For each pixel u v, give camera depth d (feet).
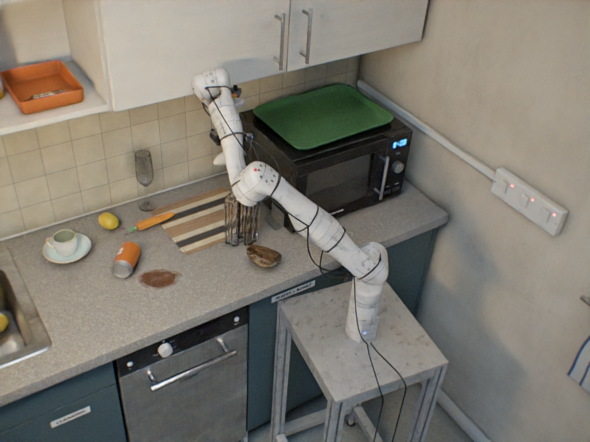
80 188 7.333
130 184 7.677
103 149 7.218
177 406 7.247
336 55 6.884
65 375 5.897
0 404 5.660
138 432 7.119
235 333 7.089
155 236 7.335
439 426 9.133
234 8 5.907
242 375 7.608
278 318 7.126
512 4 6.337
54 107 5.697
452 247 8.183
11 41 6.028
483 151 7.244
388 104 8.314
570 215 6.511
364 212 7.896
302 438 8.863
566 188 6.453
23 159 6.764
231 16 5.936
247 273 6.955
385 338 6.698
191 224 7.520
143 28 5.536
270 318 7.345
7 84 5.729
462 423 9.074
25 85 5.978
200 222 7.557
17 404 5.945
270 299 7.150
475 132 7.260
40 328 6.192
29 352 5.966
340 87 8.218
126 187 7.669
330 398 6.173
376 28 6.982
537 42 6.227
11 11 5.884
